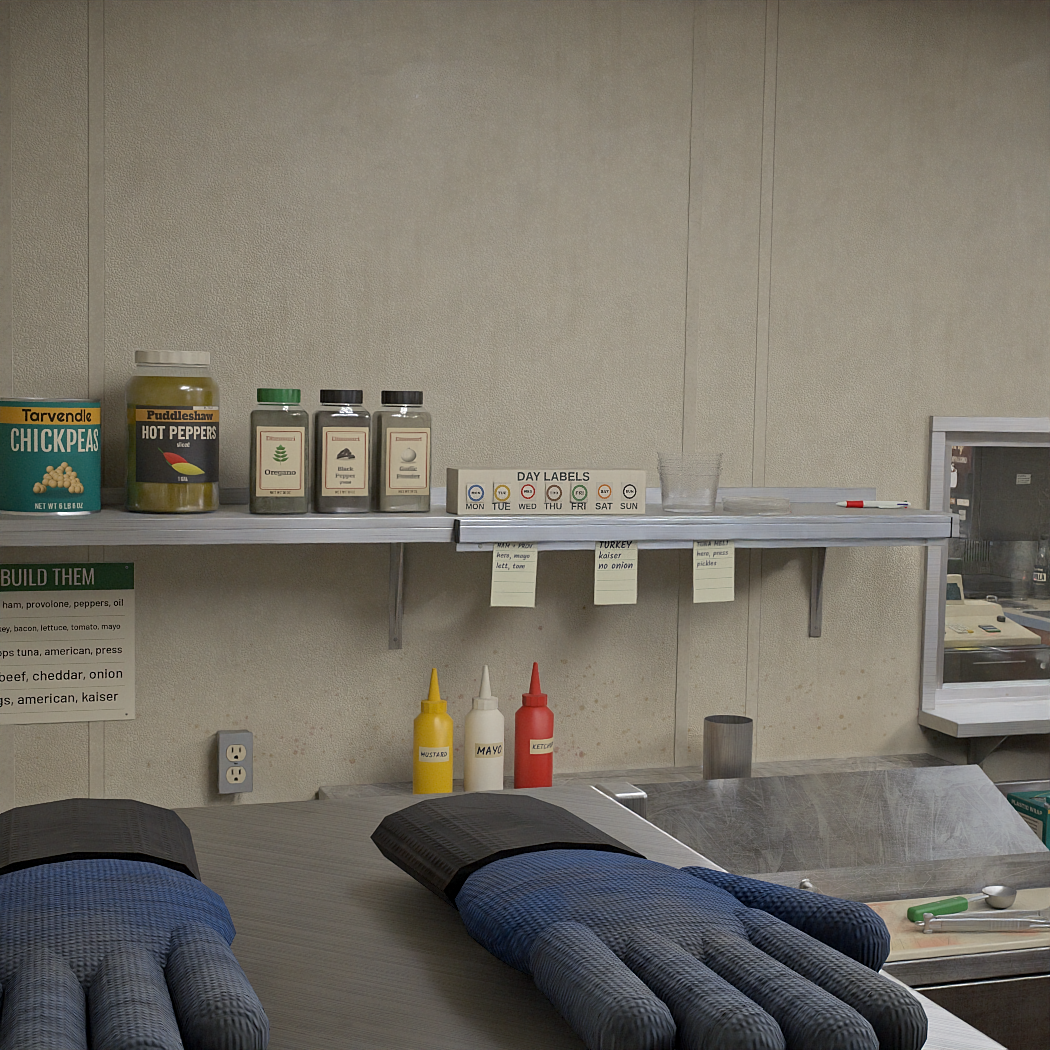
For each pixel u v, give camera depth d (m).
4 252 2.812
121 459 2.900
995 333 3.411
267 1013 0.570
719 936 0.564
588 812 0.850
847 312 3.305
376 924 0.667
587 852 0.652
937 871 2.948
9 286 2.819
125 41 2.847
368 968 0.616
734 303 3.229
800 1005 0.510
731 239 3.216
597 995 0.516
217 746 2.974
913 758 3.369
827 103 3.255
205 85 2.893
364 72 2.975
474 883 0.630
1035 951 2.693
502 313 3.089
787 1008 0.513
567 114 3.096
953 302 3.375
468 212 3.054
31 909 0.566
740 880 0.630
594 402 3.157
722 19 3.175
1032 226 3.417
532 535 2.802
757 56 3.203
